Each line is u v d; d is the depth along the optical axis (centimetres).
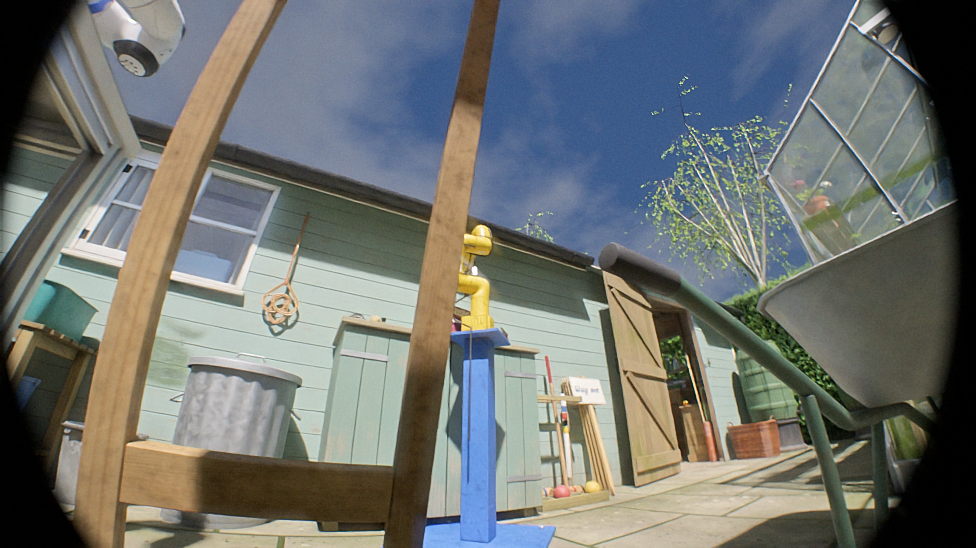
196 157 28.1
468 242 149.6
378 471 30.1
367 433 119.4
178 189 27.1
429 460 32.1
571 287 279.6
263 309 159.3
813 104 134.0
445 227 37.4
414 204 205.4
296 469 27.2
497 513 144.8
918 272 35.8
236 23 31.5
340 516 27.8
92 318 110.5
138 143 50.5
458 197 38.7
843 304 45.1
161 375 123.6
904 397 37.8
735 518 97.7
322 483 27.9
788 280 52.1
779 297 55.9
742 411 335.4
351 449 114.1
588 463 210.1
